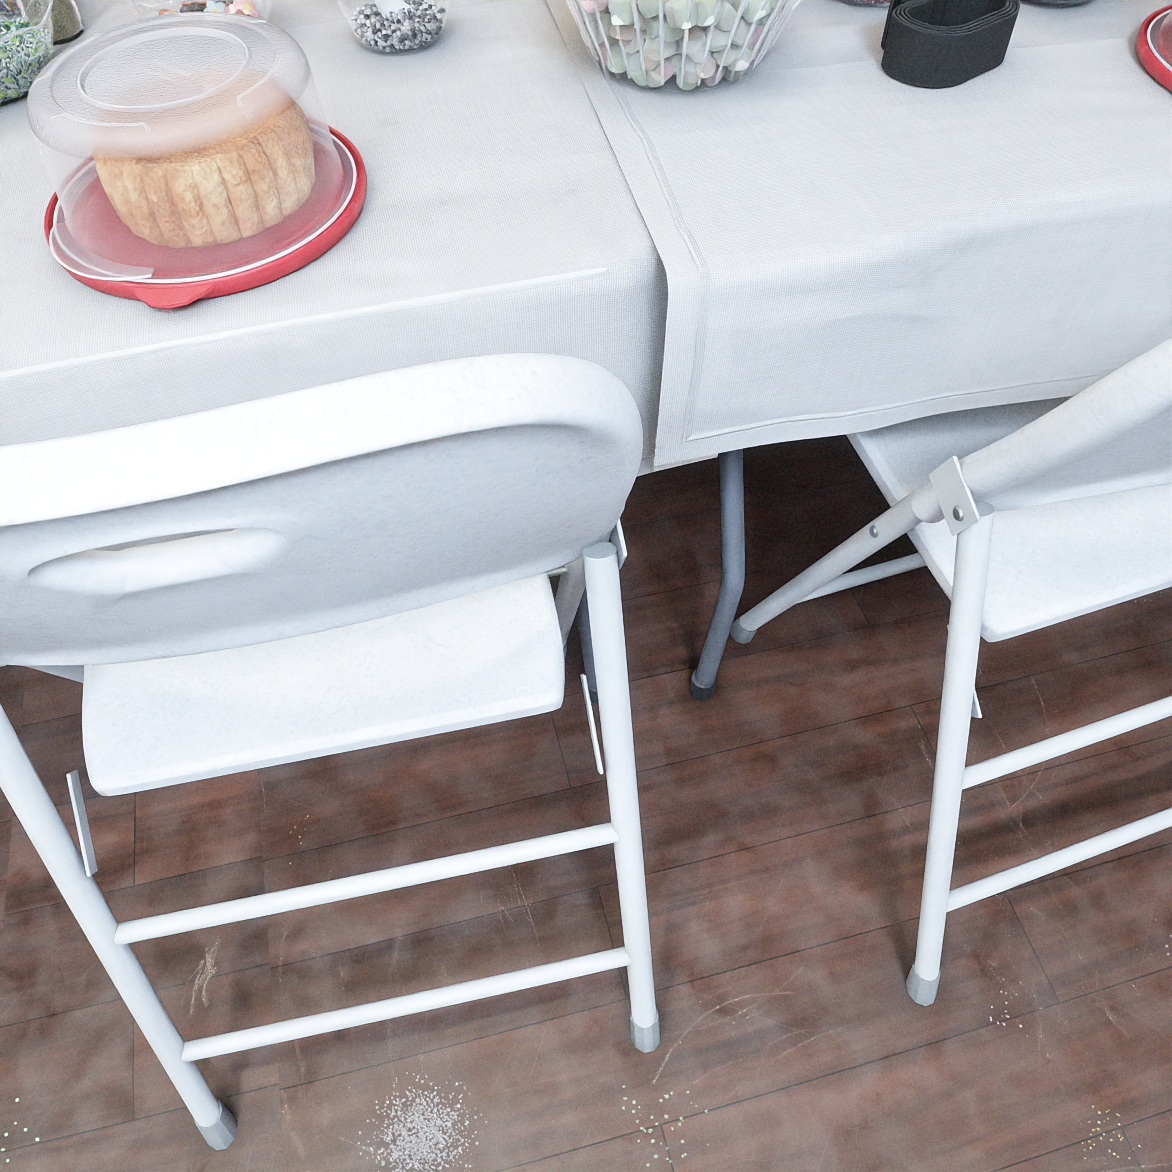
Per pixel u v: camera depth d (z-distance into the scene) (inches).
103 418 22.06
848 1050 39.11
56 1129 37.49
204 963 41.35
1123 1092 37.95
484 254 22.68
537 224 23.38
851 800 45.58
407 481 16.07
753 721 48.11
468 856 31.98
